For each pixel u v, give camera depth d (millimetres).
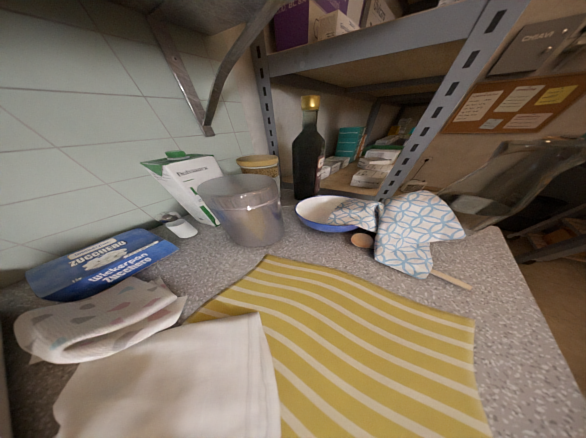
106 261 213
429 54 330
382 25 225
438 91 247
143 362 140
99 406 111
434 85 677
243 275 231
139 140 258
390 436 109
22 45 158
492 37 194
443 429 111
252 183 201
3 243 209
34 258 237
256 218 210
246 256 264
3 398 125
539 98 1237
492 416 115
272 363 143
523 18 1043
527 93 1244
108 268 206
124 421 107
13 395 134
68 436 97
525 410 117
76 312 167
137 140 256
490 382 130
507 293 193
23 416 124
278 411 120
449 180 1961
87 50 185
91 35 182
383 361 143
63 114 194
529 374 133
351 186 522
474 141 1594
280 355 150
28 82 169
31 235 223
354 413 119
